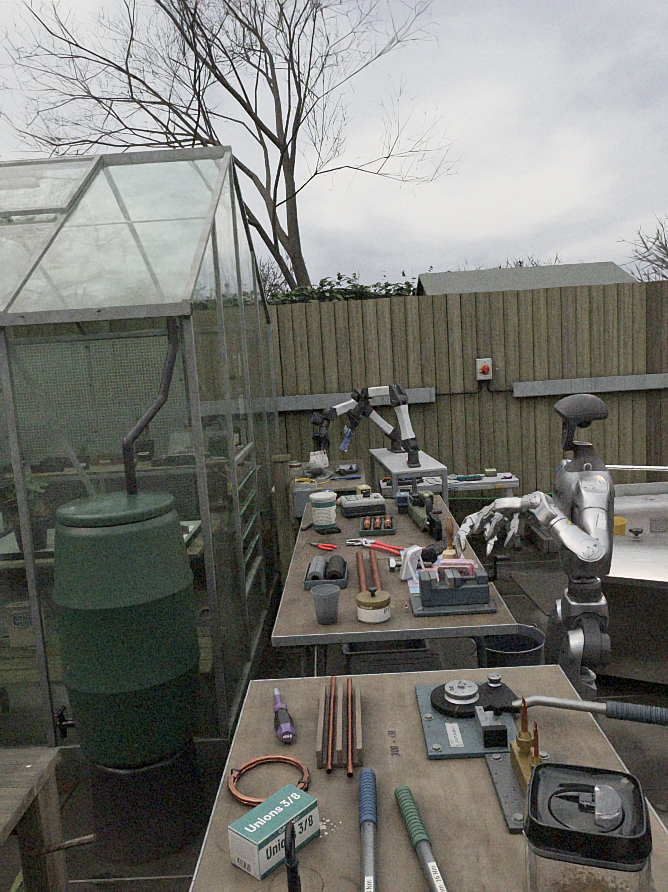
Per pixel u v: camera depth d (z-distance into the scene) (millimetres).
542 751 1084
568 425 1895
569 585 1998
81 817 2393
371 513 2914
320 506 2723
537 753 967
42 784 1135
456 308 5203
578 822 699
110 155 3510
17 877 2128
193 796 2269
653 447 5324
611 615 2942
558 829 679
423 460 4258
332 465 4434
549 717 1205
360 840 936
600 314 5191
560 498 1914
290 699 1321
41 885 1159
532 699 1193
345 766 1098
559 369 5250
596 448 5332
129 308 2329
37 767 1151
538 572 4532
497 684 1275
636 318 5196
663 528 4894
